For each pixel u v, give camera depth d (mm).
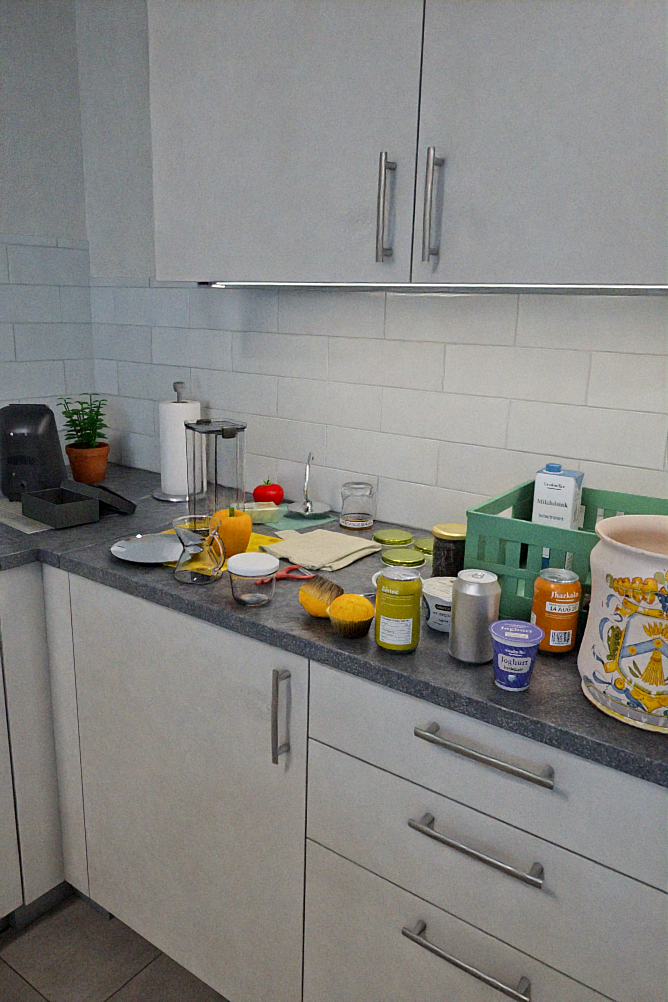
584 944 967
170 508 1817
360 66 1189
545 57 1025
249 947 1380
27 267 2047
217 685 1295
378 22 1157
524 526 1158
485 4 1059
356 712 1121
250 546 1549
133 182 2034
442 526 1350
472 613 1036
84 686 1541
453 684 1005
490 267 1126
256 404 1913
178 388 1861
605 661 925
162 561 1437
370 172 1213
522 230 1087
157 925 1547
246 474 1979
